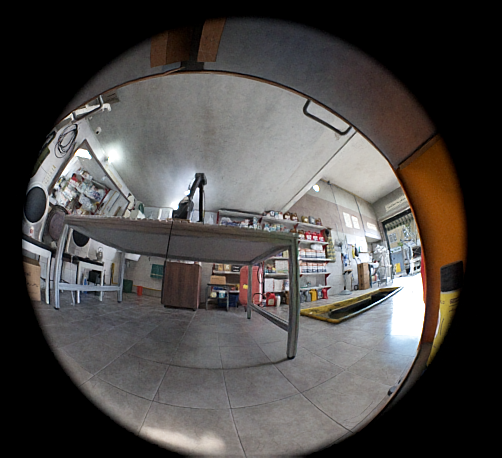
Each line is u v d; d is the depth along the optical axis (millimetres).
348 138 1201
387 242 4637
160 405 171
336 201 4490
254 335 1032
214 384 375
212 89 770
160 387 267
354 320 1013
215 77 646
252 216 3210
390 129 102
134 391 179
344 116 128
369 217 5049
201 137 1339
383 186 4068
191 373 428
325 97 108
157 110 865
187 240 951
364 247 4258
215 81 688
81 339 247
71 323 287
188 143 1403
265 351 728
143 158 1489
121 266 1386
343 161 3596
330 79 76
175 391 274
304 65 68
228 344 832
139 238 944
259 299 2100
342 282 3502
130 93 528
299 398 263
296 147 1441
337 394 217
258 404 260
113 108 582
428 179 112
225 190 2420
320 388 289
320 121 176
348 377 290
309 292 2873
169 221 671
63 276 586
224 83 718
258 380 420
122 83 54
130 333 631
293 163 1716
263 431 125
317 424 107
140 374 293
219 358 620
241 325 1317
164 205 2859
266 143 1438
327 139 1328
